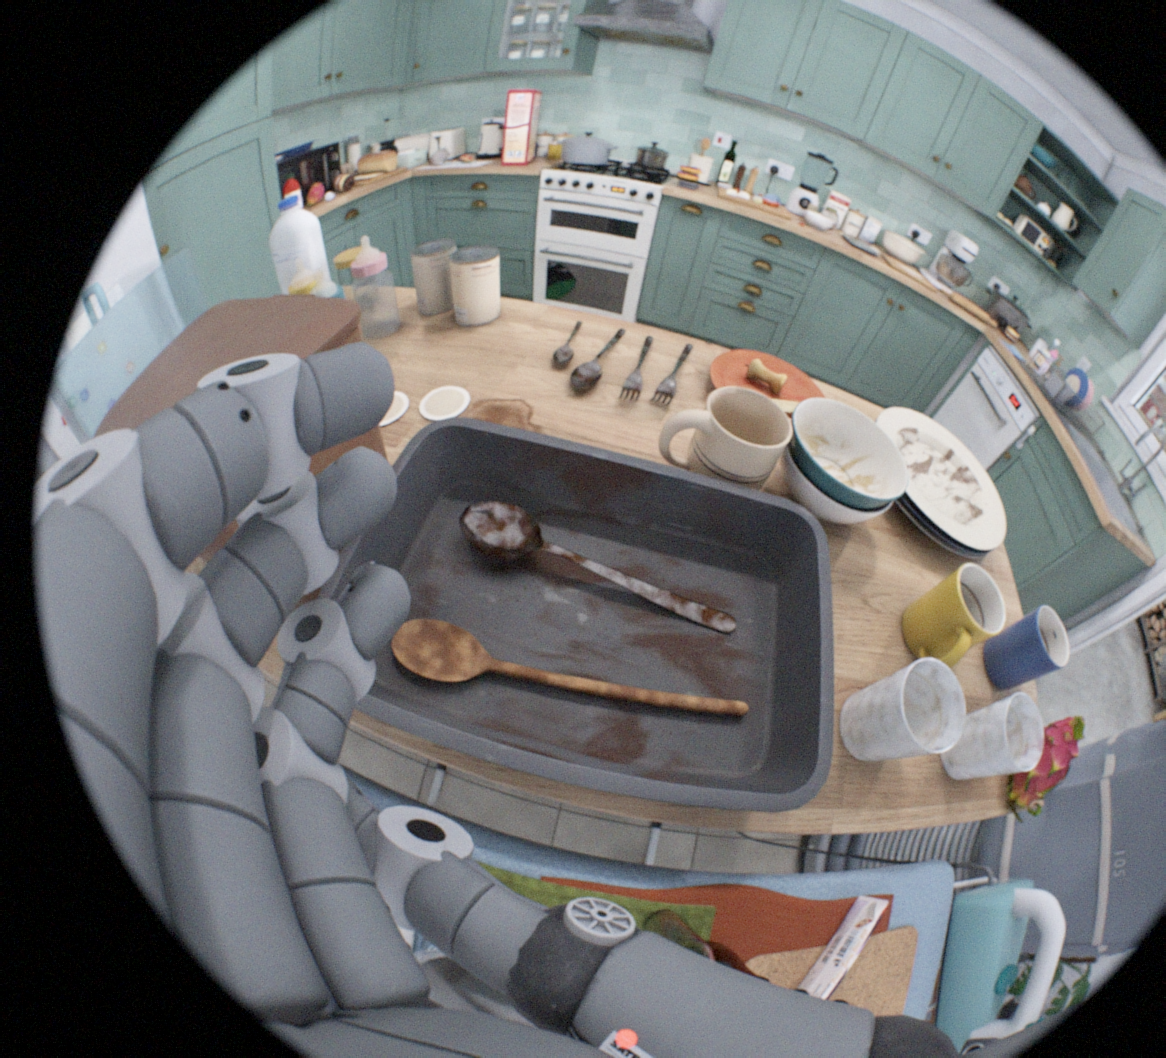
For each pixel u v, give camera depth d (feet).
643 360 1.792
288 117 2.203
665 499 1.258
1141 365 3.032
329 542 0.287
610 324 1.977
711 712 1.023
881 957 0.738
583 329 1.906
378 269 1.355
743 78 3.475
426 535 1.150
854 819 0.942
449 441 1.168
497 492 1.286
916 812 0.968
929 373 6.241
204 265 1.886
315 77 1.715
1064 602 4.012
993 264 5.351
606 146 4.431
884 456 1.452
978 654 1.344
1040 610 1.168
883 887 0.899
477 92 4.272
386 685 0.894
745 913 0.832
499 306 1.827
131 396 0.398
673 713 1.034
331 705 0.263
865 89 3.117
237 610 0.175
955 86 2.442
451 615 1.043
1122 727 4.763
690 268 5.819
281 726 0.209
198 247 1.669
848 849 2.809
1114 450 3.713
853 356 6.452
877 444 1.473
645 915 0.789
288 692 0.235
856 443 1.526
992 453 4.910
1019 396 4.354
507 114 3.731
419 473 1.102
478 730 0.806
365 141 4.141
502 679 0.987
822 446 1.552
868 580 1.418
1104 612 3.582
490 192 4.894
